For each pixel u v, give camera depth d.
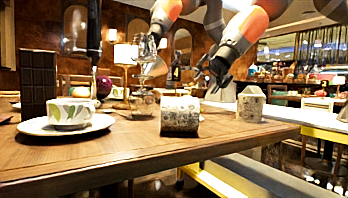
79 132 0.288
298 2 3.119
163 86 4.145
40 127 0.330
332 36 4.133
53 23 2.949
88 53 0.584
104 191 0.650
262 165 1.152
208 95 1.249
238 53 0.619
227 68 0.634
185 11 0.964
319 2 0.697
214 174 1.168
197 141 0.323
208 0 1.056
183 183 1.394
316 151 2.304
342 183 1.535
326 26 4.085
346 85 3.200
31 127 0.316
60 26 3.003
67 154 0.244
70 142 0.289
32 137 0.304
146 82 3.918
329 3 0.669
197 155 0.301
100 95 0.747
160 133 0.362
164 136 0.344
